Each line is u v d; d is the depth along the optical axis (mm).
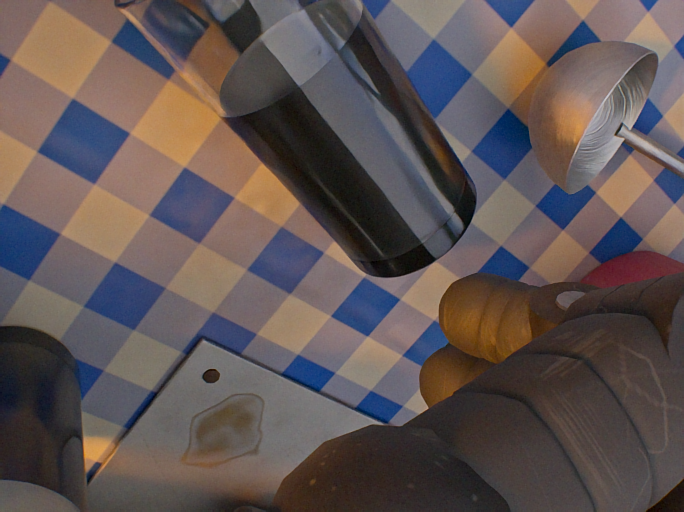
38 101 253
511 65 306
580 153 326
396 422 395
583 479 54
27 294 289
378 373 372
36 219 275
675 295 62
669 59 330
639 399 58
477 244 350
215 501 377
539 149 292
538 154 295
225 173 291
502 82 309
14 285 285
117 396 329
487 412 56
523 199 345
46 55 246
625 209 370
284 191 303
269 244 314
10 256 279
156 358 325
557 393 56
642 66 301
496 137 322
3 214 270
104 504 354
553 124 278
